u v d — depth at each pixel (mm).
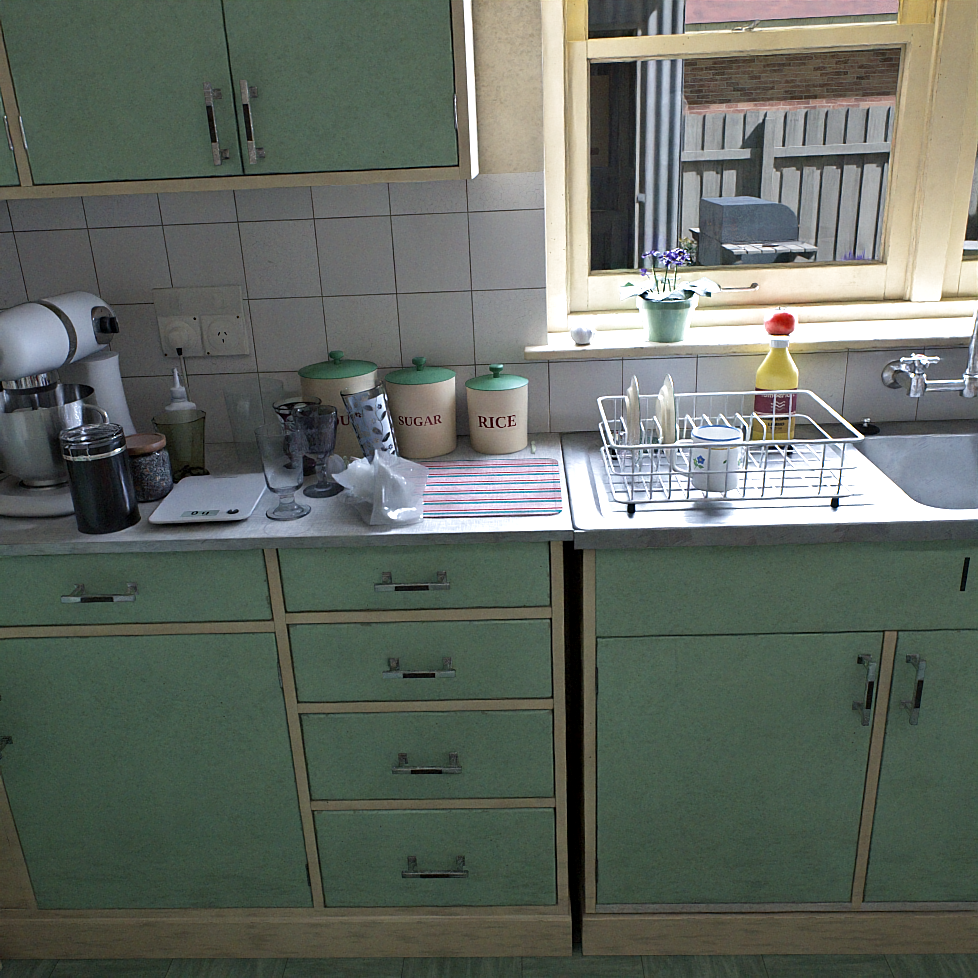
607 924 1752
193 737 1636
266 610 1538
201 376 1917
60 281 1857
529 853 1700
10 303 1876
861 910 1727
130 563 1515
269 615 1542
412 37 1424
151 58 1448
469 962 1779
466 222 1790
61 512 1587
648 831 1678
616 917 1750
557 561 1491
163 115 1477
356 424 1687
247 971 1782
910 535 1435
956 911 1728
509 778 1642
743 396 1741
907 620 1510
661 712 1587
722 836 1676
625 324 1987
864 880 1702
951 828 1653
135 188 1519
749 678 1557
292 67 1445
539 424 1929
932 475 1839
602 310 2010
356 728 1615
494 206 1777
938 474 1838
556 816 1672
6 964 1823
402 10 1412
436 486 1653
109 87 1465
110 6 1423
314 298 1852
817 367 1867
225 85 1458
